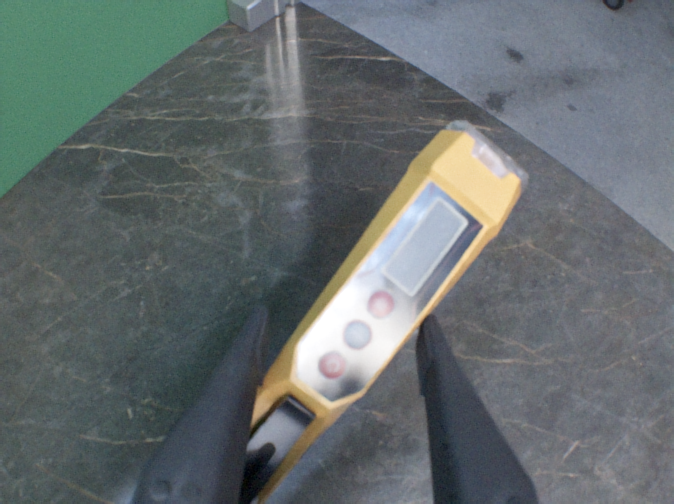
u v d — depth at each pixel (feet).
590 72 5.325
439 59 5.244
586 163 4.723
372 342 0.483
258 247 0.984
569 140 4.839
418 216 0.493
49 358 0.871
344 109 1.140
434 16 5.577
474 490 0.331
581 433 0.843
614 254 1.004
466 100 1.168
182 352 0.890
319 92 1.161
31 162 1.037
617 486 0.798
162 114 1.124
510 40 5.464
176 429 0.366
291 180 1.052
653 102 5.201
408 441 0.836
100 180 1.042
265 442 0.459
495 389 0.878
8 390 0.838
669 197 4.607
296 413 0.466
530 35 5.536
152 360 0.881
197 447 0.352
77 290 0.932
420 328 0.515
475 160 0.498
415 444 0.834
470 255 0.503
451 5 5.695
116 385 0.858
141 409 0.842
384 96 1.162
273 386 0.488
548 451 0.830
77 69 0.983
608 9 5.968
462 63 5.236
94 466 0.792
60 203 1.015
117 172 1.052
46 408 0.830
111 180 1.043
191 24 1.175
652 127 5.017
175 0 1.077
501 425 0.850
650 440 0.834
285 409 0.466
